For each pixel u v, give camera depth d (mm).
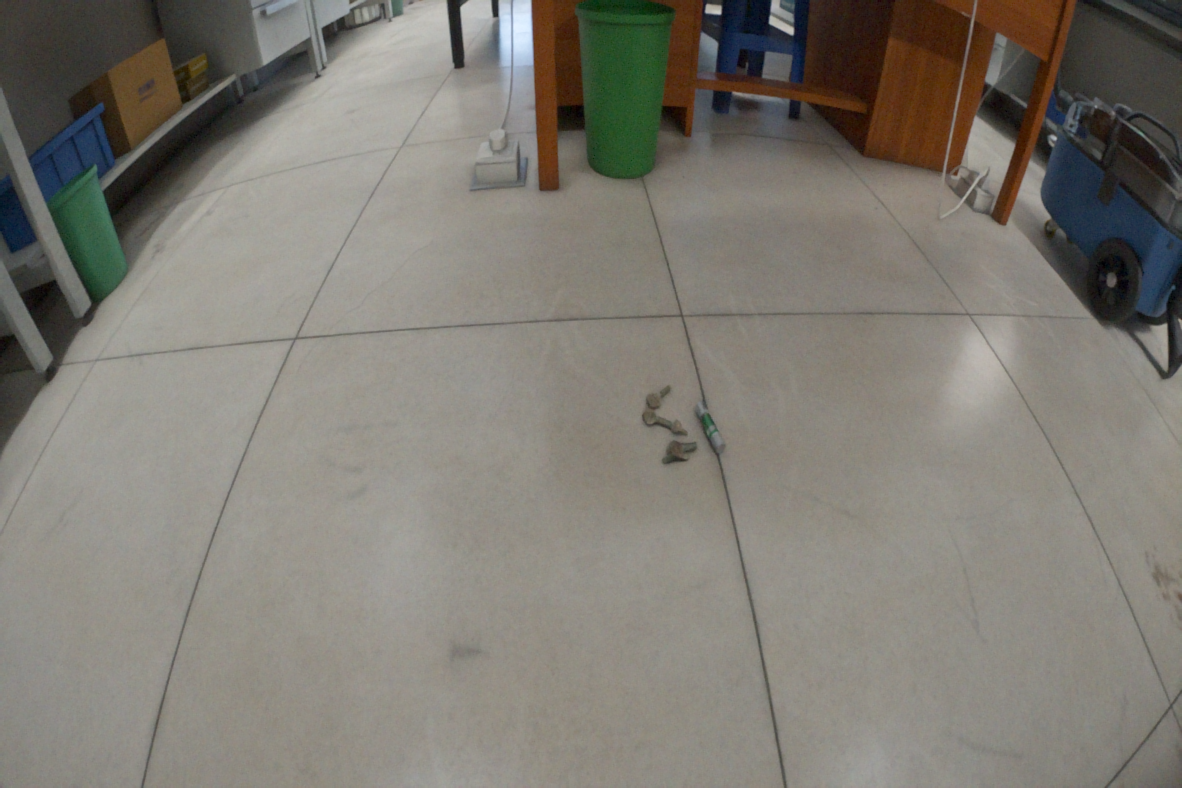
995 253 764
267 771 261
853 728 285
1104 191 582
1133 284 523
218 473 438
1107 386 497
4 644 235
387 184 890
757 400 507
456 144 1006
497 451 469
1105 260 619
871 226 783
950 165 1021
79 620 291
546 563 393
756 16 1245
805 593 363
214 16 1157
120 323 642
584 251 699
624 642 348
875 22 882
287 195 910
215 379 537
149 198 1087
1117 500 356
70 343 612
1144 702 198
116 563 345
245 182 1006
